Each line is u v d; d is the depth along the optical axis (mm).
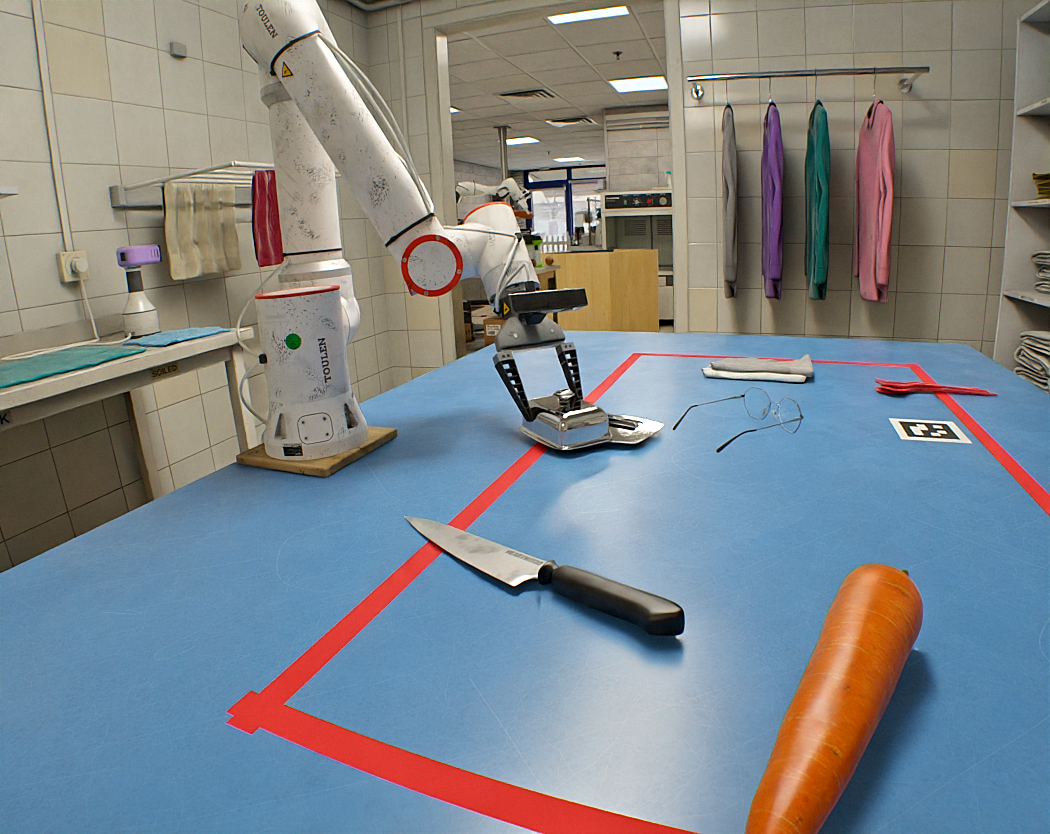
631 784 295
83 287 1563
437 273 770
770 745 310
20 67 1359
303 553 559
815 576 472
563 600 472
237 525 620
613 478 704
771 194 2047
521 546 561
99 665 391
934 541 502
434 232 772
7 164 1362
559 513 624
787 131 2388
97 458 1683
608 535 572
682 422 888
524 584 498
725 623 425
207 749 321
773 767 262
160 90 1791
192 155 1952
